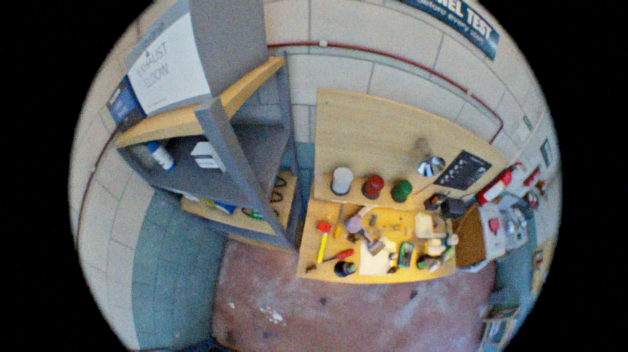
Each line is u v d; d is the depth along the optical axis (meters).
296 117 0.653
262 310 1.206
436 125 0.375
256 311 1.194
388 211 0.905
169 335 0.387
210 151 0.431
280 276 1.416
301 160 0.914
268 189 0.488
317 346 1.012
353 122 0.451
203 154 0.427
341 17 0.262
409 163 0.556
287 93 0.491
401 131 0.438
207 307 1.045
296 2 0.219
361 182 0.680
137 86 0.134
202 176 0.513
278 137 0.614
